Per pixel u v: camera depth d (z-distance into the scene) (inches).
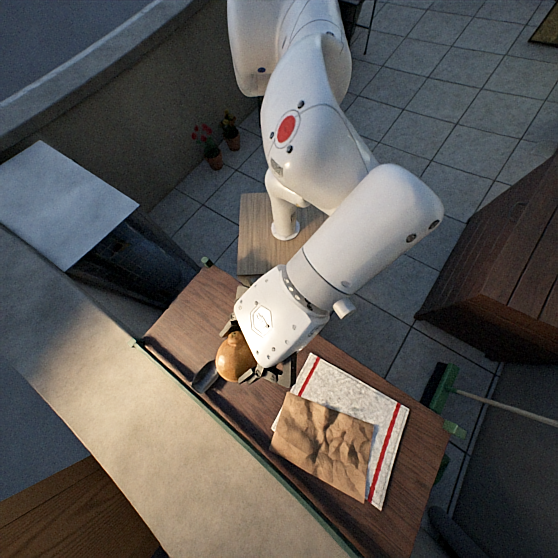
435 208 6.10
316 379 24.66
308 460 21.93
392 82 92.19
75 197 41.39
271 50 11.54
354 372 24.75
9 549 24.20
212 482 23.29
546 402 42.48
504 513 39.04
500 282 37.78
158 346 27.52
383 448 22.06
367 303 61.27
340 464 21.68
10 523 25.33
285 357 9.78
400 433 22.37
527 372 48.25
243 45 11.29
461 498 45.71
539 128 77.27
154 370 27.68
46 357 29.40
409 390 53.13
